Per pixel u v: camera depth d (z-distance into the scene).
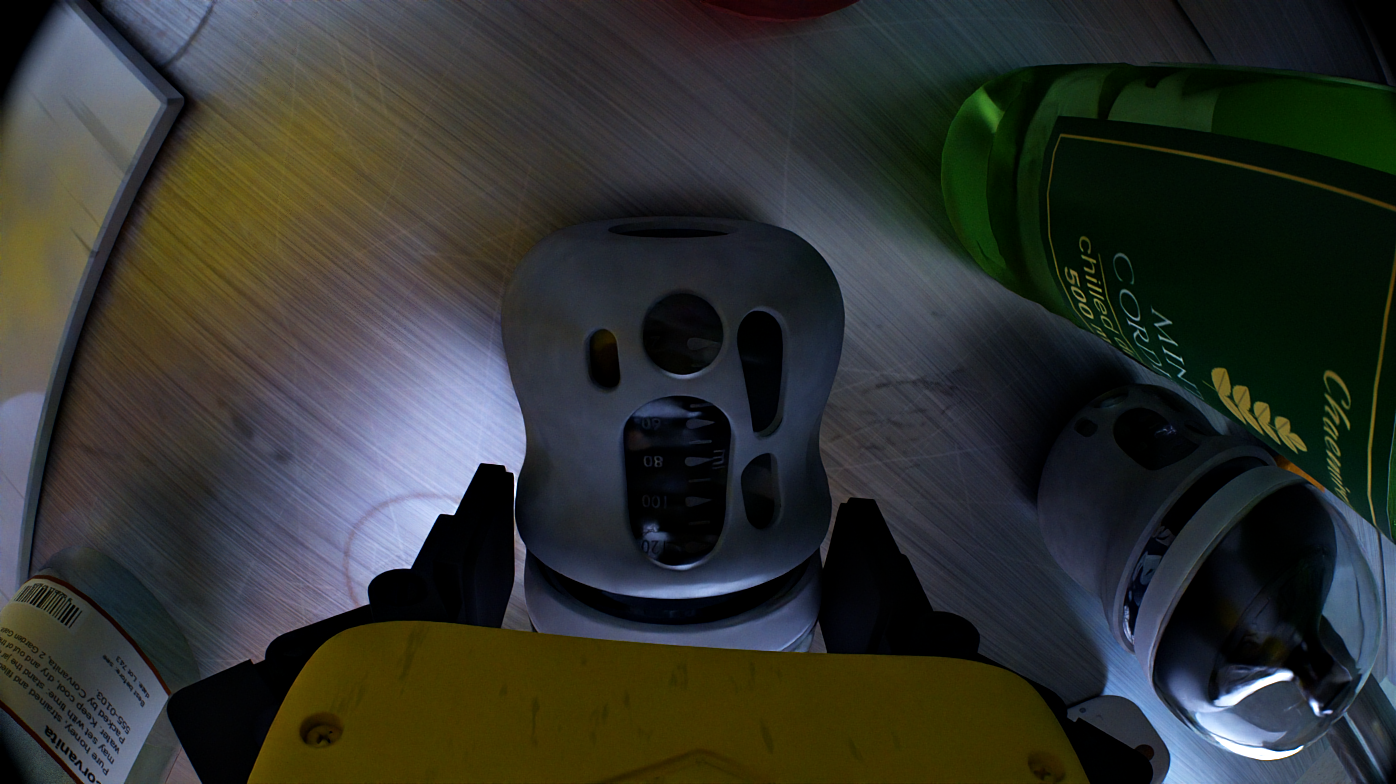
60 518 0.180
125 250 0.151
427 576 0.113
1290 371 0.064
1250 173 0.066
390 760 0.061
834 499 0.204
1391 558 0.259
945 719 0.077
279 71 0.141
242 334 0.167
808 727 0.074
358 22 0.139
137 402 0.169
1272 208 0.062
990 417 0.199
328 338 0.171
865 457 0.200
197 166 0.146
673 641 0.133
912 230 0.175
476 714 0.070
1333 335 0.054
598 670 0.079
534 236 0.167
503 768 0.063
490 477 0.142
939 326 0.186
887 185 0.170
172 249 0.154
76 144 0.123
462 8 0.142
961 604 0.226
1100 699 0.257
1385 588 0.292
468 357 0.177
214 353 0.167
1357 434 0.053
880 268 0.179
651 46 0.152
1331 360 0.055
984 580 0.223
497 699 0.072
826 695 0.080
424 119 0.152
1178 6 0.151
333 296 0.166
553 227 0.167
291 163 0.151
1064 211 0.112
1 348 0.140
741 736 0.072
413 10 0.140
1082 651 0.246
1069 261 0.116
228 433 0.177
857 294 0.181
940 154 0.168
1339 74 0.105
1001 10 0.152
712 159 0.164
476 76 0.150
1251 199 0.066
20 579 0.177
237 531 0.190
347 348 0.172
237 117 0.143
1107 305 0.109
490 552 0.130
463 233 0.165
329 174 0.154
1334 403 0.056
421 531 0.196
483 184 0.161
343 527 0.193
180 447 0.177
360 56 0.143
